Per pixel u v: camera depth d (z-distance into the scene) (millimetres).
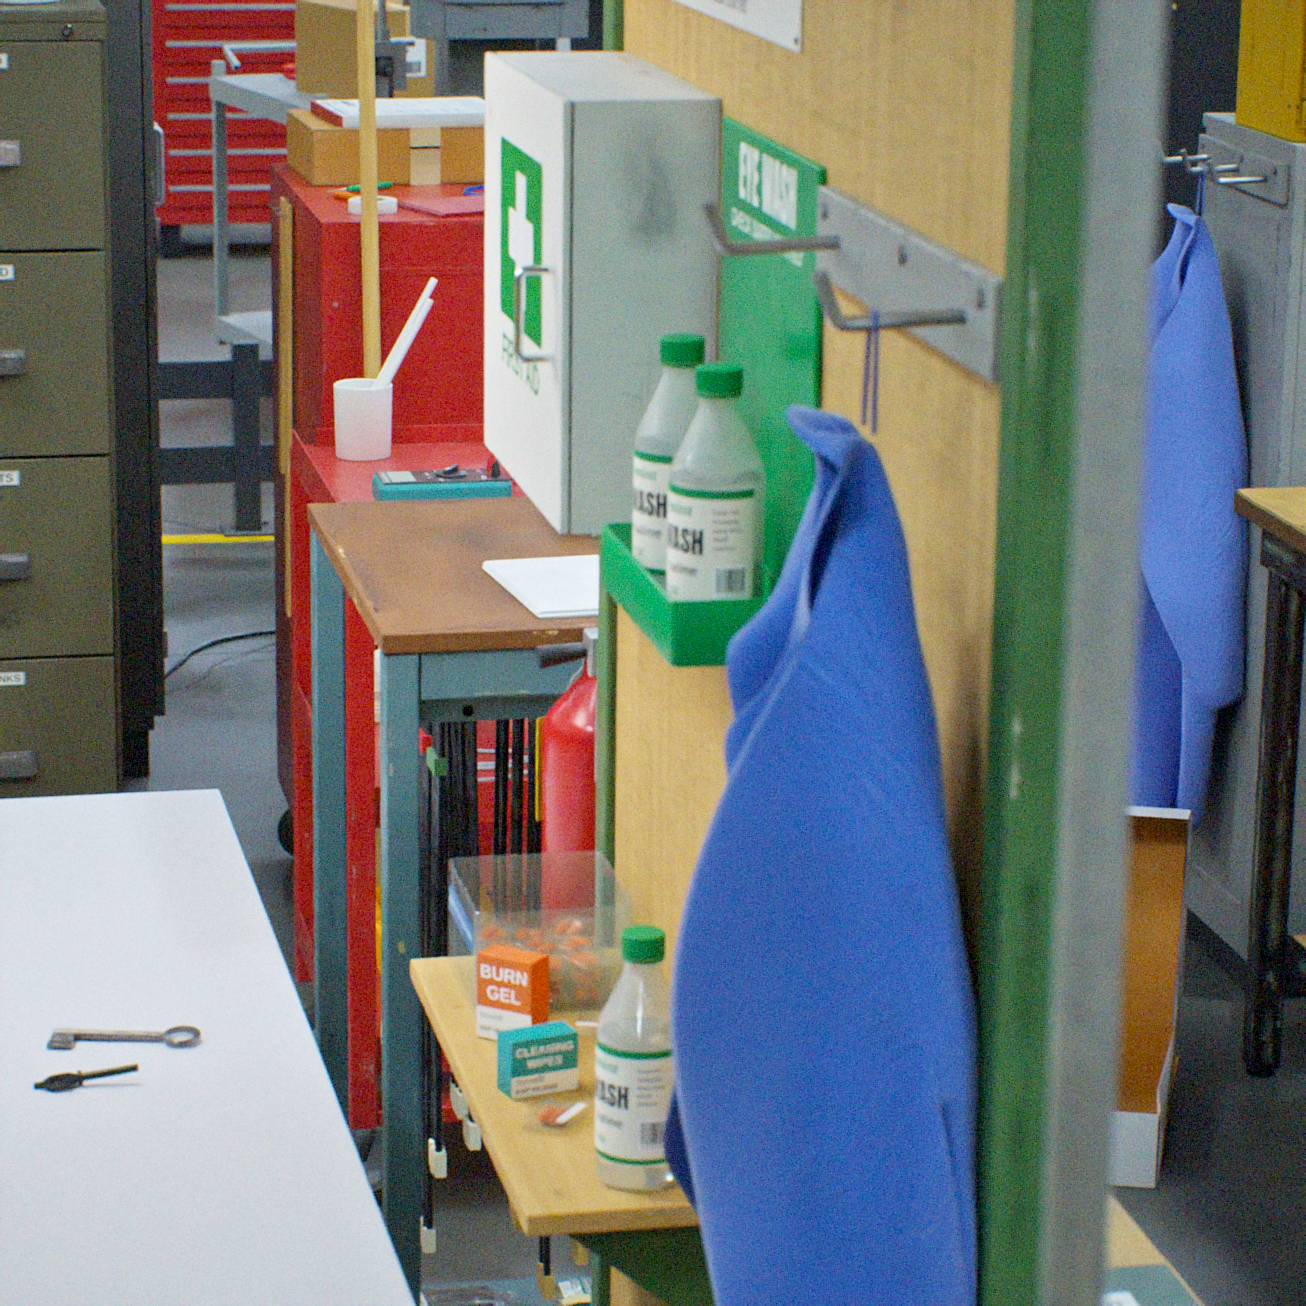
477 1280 4905
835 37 2633
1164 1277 2787
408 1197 3890
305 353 5968
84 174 5867
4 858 4012
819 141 2687
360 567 4006
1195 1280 4935
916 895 2305
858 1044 2315
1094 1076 1257
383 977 3843
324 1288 2973
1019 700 2266
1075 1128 1262
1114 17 1173
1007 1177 2343
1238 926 5987
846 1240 2332
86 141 5856
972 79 2321
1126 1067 5570
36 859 4010
